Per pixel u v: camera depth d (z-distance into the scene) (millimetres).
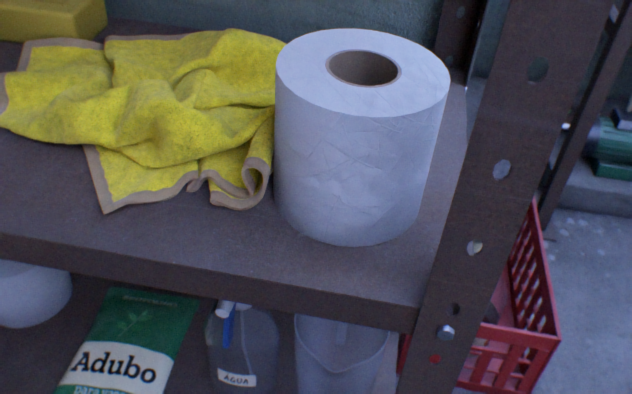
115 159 390
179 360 706
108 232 340
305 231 351
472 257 283
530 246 1373
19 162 383
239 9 569
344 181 315
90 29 517
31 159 386
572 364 1322
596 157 1734
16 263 680
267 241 346
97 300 765
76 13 490
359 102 297
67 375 650
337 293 320
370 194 322
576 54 209
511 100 225
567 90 219
